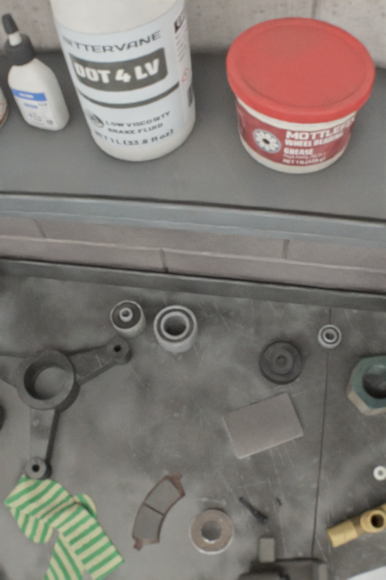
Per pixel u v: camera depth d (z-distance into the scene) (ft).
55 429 2.831
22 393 2.845
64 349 3.090
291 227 1.276
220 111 1.487
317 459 2.701
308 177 1.363
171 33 1.105
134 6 0.999
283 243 2.623
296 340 2.998
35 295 3.261
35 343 3.121
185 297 3.171
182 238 2.727
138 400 2.924
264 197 1.346
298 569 2.428
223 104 1.498
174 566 2.523
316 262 2.735
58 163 1.454
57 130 1.510
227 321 3.083
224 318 3.093
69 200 1.315
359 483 2.623
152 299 3.183
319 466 2.684
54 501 2.697
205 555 2.536
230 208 1.340
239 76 1.188
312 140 1.228
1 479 2.780
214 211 1.266
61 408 2.875
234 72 1.195
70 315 3.182
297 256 2.710
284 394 2.843
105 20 1.009
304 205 1.327
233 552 2.532
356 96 1.136
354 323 3.010
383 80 1.502
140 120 1.277
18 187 1.430
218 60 1.584
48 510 2.652
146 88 1.190
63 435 2.868
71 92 1.577
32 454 2.722
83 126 1.507
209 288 3.074
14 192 1.424
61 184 1.420
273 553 2.388
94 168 1.434
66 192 1.407
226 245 2.725
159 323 2.985
